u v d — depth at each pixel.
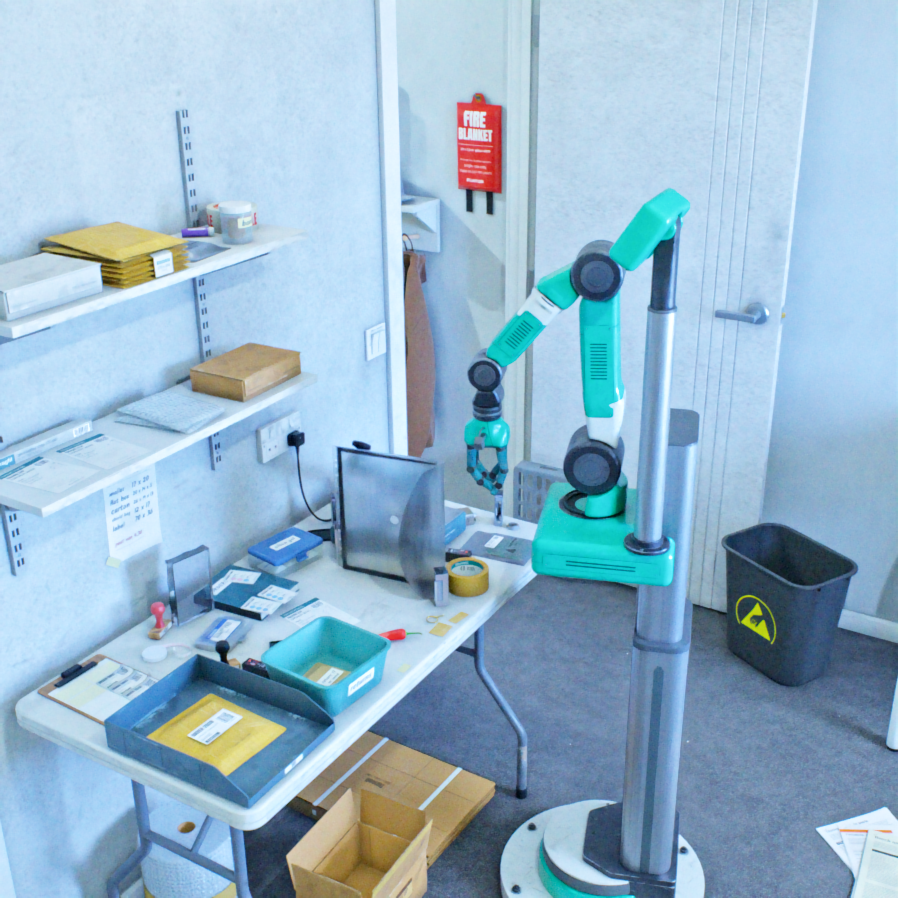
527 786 3.166
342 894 2.560
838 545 3.779
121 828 2.696
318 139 2.790
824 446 3.687
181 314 2.519
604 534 2.319
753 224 3.429
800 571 3.679
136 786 2.384
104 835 2.652
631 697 2.503
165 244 2.136
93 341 2.325
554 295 2.241
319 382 2.993
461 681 3.611
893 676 3.610
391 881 2.615
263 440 2.822
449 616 2.568
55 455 2.199
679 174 3.494
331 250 2.922
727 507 3.798
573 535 2.316
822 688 3.558
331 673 2.343
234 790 2.008
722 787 3.154
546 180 3.731
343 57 2.807
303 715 2.229
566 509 2.420
